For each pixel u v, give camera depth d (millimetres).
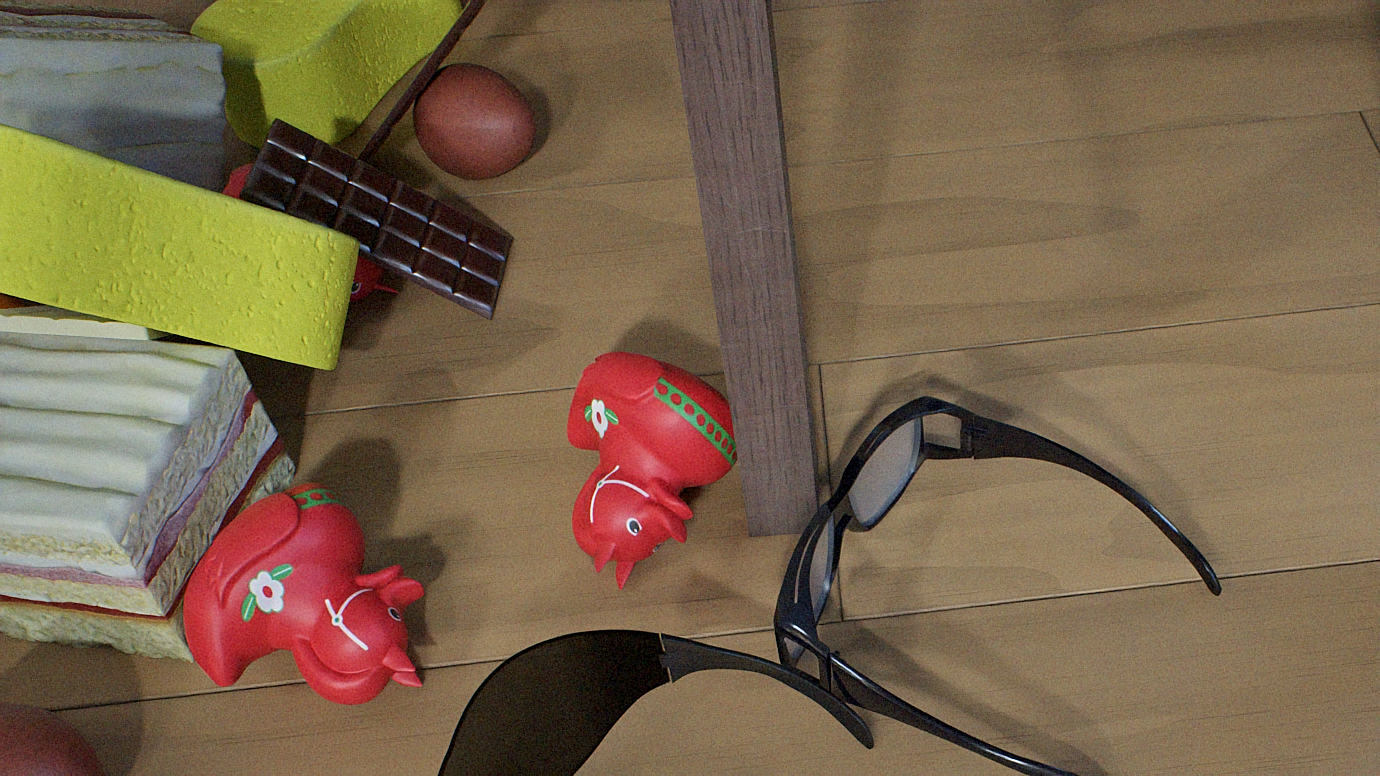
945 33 905
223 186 771
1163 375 715
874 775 580
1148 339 731
